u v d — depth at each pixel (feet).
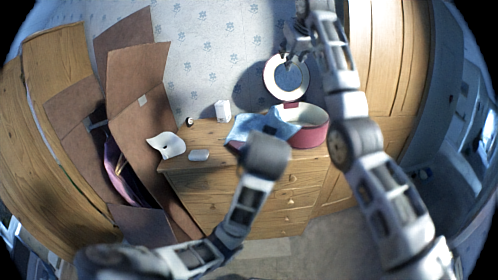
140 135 1.872
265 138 0.827
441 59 1.409
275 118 2.056
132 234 2.569
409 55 1.320
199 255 0.950
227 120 2.853
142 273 0.373
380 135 0.681
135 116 1.758
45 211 0.919
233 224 1.084
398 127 2.304
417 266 0.200
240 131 2.568
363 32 1.276
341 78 0.741
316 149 2.042
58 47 0.921
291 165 2.065
